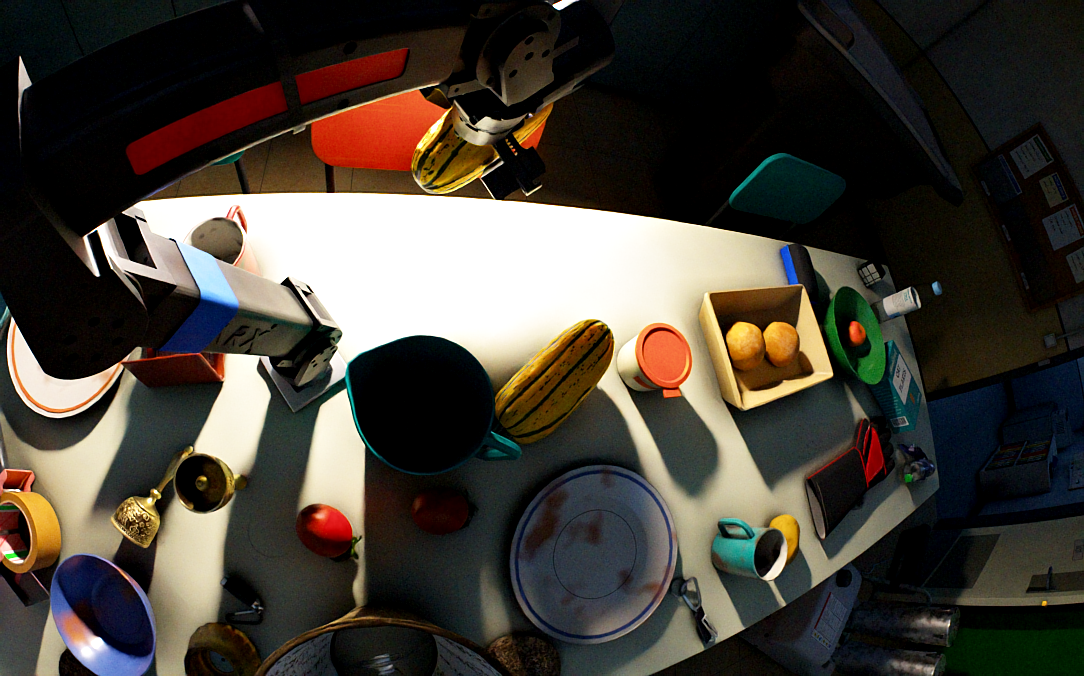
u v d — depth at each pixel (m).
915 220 2.270
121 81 0.079
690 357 0.590
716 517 0.608
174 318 0.180
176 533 0.357
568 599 0.489
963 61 1.602
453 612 0.445
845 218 2.615
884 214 2.508
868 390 0.866
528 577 0.477
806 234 2.287
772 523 0.622
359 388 0.336
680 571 0.560
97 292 0.106
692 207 1.744
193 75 0.093
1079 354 1.193
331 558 0.415
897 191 1.131
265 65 0.110
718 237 0.800
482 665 0.312
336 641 0.387
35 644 0.206
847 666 1.093
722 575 0.581
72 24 0.685
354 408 0.311
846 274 0.974
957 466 2.451
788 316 0.795
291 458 0.437
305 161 1.322
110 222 0.129
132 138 0.089
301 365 0.380
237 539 0.384
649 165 1.917
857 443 0.776
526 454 0.538
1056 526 1.131
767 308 0.786
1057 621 0.794
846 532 0.709
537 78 0.225
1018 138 1.395
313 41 0.118
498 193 0.396
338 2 0.126
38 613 0.228
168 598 0.326
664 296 0.698
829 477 0.694
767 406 0.714
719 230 0.808
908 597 1.463
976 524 1.769
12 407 0.290
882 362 0.817
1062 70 0.936
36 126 0.061
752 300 0.736
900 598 1.506
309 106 0.143
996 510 2.178
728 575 0.585
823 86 1.014
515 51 0.187
